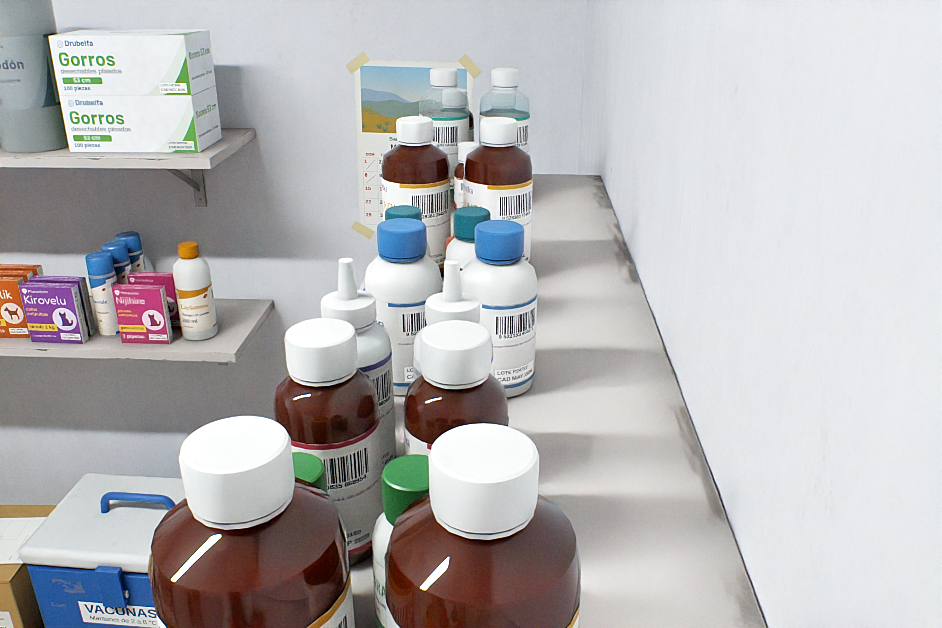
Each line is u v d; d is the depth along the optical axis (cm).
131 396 171.8
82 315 141.4
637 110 77.2
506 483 21.6
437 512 22.7
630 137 81.5
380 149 147.4
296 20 139.1
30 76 124.7
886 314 24.9
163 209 154.3
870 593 25.5
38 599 148.0
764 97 37.7
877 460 25.3
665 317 61.0
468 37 138.8
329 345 34.5
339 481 36.2
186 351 139.5
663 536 40.7
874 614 25.1
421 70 141.4
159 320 140.1
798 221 32.9
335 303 40.9
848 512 27.4
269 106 145.3
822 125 30.5
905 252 23.8
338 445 35.4
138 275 143.5
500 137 67.6
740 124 41.7
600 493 44.0
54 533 147.5
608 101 101.5
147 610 146.1
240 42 141.1
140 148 128.6
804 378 31.9
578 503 43.2
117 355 140.2
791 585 32.6
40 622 159.2
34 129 127.6
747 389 39.5
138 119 126.7
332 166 149.2
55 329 141.2
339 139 147.1
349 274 40.8
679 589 37.2
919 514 22.6
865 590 25.8
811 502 30.7
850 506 27.2
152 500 150.7
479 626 21.7
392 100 143.7
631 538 40.5
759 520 37.1
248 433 23.6
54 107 128.7
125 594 144.0
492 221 51.7
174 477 179.8
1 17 120.3
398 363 52.3
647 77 71.7
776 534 34.7
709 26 48.8
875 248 25.8
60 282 141.0
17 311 141.9
